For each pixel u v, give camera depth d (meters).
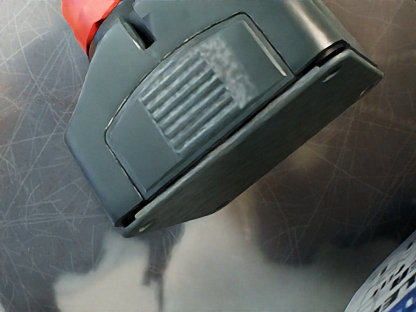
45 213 0.256
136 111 0.166
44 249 0.257
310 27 0.151
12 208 0.261
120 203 0.168
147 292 0.243
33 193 0.257
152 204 0.166
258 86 0.155
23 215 0.259
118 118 0.169
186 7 0.162
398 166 0.213
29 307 0.261
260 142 0.173
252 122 0.157
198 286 0.237
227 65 0.158
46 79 0.253
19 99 0.257
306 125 0.194
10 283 0.263
